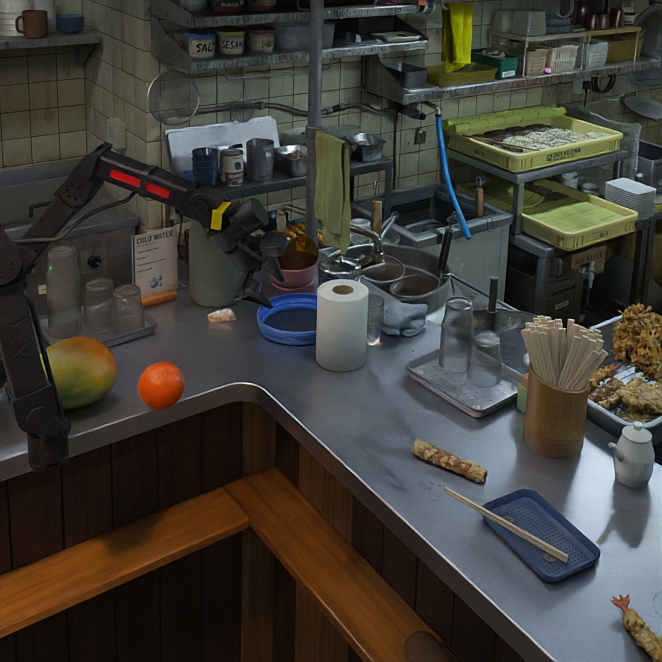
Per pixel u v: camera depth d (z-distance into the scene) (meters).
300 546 1.719
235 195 2.822
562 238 3.264
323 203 2.137
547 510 1.367
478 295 2.725
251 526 1.791
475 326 2.472
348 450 1.500
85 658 1.764
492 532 1.324
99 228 2.885
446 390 1.679
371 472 1.446
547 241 3.320
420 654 1.445
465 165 3.810
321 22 2.092
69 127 3.318
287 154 3.084
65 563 1.650
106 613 1.773
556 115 3.937
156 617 1.849
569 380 1.505
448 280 2.610
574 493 1.418
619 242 3.898
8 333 1.336
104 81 3.150
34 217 2.868
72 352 1.557
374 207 2.799
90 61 3.247
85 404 1.562
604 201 3.601
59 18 3.046
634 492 1.427
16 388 1.361
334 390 1.675
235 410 1.868
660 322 1.801
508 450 1.519
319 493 1.811
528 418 1.525
